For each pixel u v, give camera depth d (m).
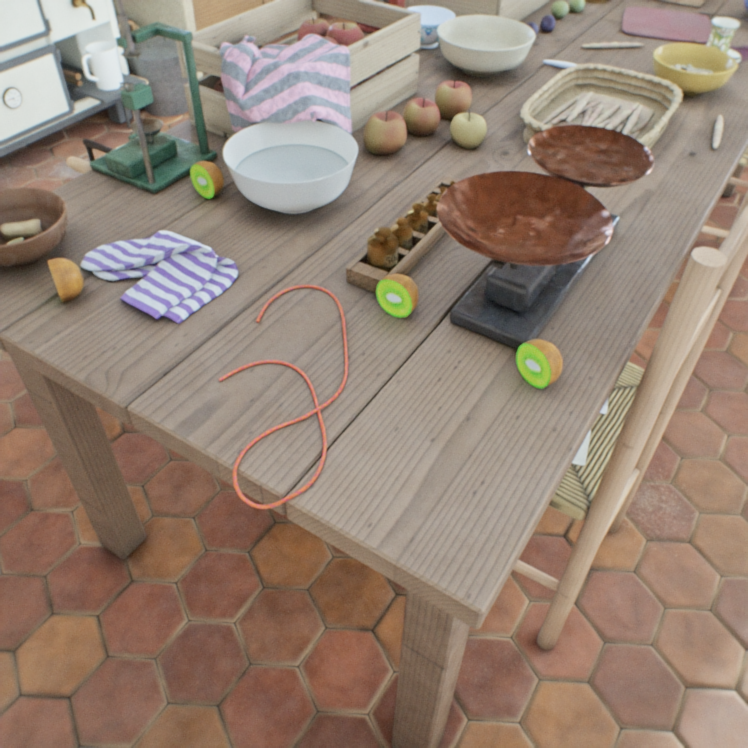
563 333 0.889
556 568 1.496
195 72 1.091
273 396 0.803
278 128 1.120
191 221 1.059
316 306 0.919
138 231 1.038
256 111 1.085
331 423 0.775
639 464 1.393
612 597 1.452
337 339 0.874
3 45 2.354
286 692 1.305
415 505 0.700
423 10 1.593
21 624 1.391
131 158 1.112
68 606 1.419
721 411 1.829
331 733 1.256
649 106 1.355
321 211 1.084
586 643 1.380
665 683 1.328
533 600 1.449
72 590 1.444
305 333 0.881
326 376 0.827
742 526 1.579
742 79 1.474
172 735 1.250
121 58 2.798
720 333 2.048
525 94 1.402
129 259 0.959
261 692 1.305
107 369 0.831
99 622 1.409
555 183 0.862
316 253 1.004
